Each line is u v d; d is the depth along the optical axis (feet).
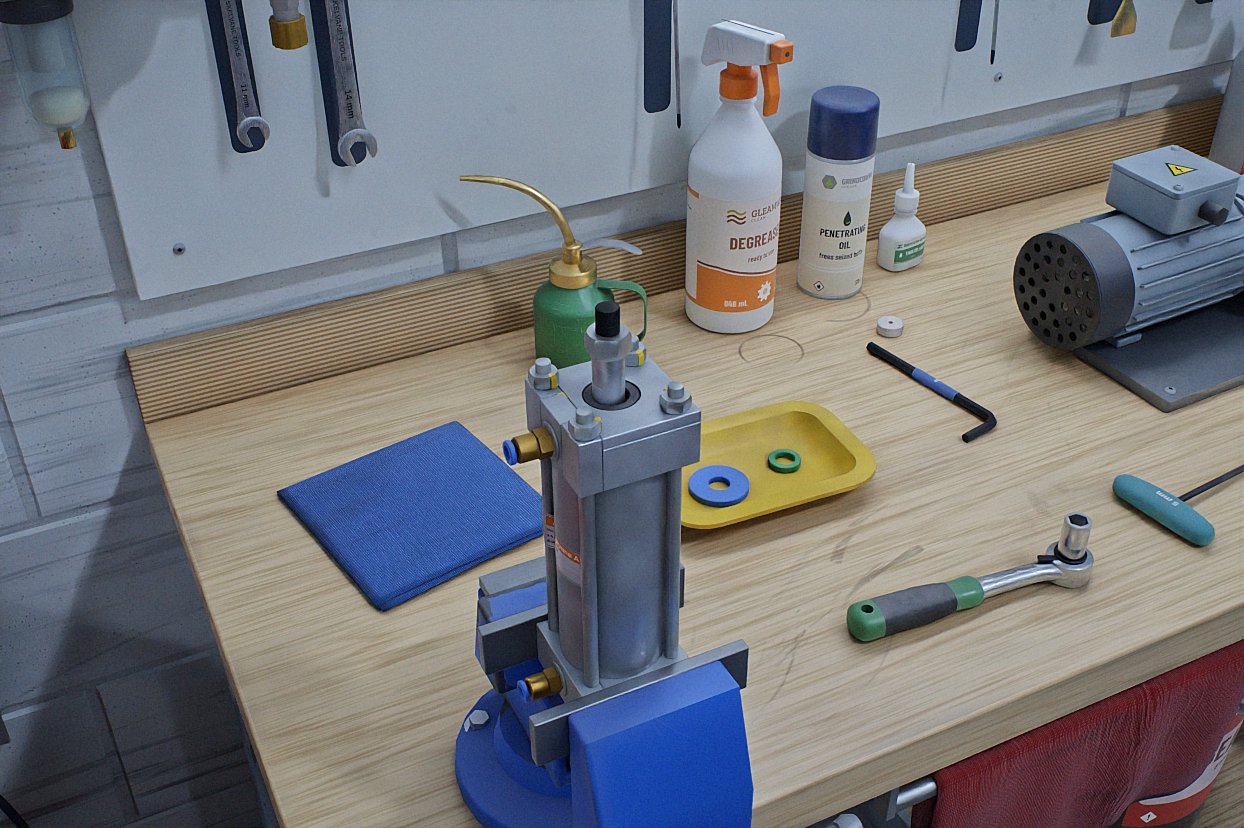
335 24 3.433
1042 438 3.778
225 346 3.857
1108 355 4.057
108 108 3.363
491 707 2.885
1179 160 4.011
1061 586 3.274
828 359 4.126
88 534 4.048
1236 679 3.574
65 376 3.757
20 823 3.973
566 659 2.362
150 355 3.769
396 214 3.868
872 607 3.113
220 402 3.943
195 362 3.841
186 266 3.667
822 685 3.013
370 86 3.636
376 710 2.963
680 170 4.228
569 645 2.329
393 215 3.865
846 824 2.377
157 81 3.382
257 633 3.165
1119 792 3.599
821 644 3.118
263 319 3.902
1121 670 3.124
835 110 4.066
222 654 3.197
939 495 3.570
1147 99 5.101
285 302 3.941
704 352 4.166
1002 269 4.584
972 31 4.460
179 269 3.663
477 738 2.815
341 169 3.722
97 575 4.135
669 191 4.343
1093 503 3.537
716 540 3.427
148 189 3.513
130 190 3.493
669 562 2.237
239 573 3.340
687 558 3.371
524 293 4.221
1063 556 3.254
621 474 2.059
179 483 3.644
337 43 3.458
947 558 3.362
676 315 4.352
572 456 2.027
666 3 3.904
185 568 4.265
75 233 3.561
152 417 3.870
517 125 3.894
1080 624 3.165
